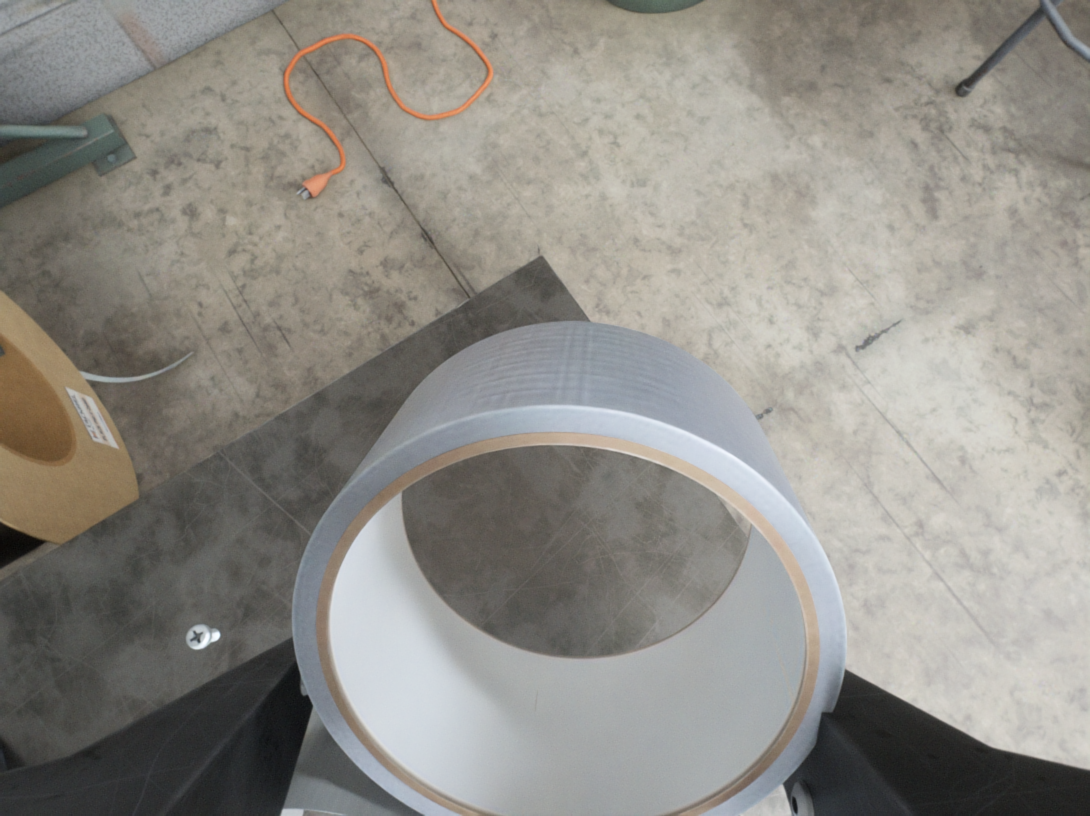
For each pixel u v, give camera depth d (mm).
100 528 412
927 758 84
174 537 411
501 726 122
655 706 124
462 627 137
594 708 128
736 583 129
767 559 114
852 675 106
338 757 117
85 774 80
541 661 139
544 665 138
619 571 405
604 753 119
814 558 86
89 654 395
